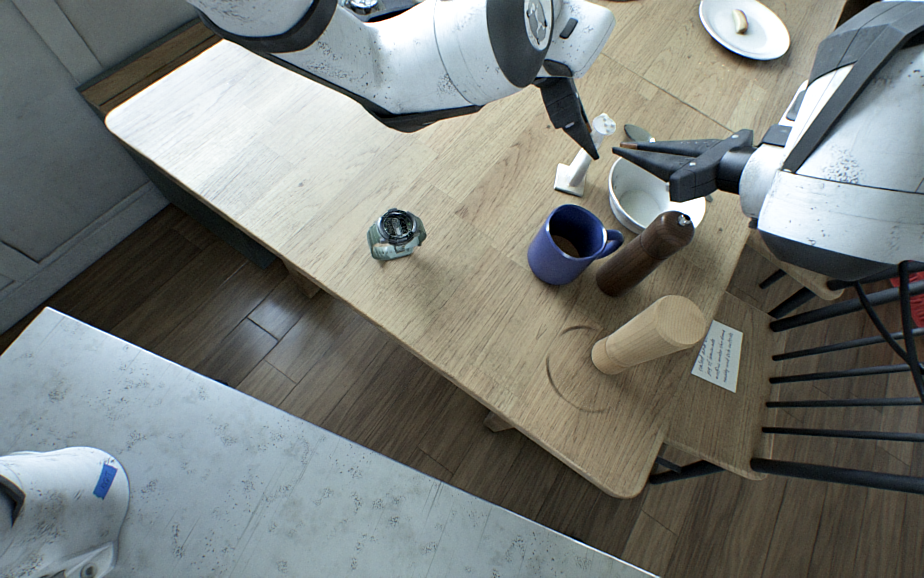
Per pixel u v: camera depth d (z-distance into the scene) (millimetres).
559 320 604
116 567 495
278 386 1213
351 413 1216
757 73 900
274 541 529
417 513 566
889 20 251
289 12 225
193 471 544
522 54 340
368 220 617
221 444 561
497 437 1255
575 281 633
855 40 266
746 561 1233
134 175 1225
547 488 1223
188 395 577
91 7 909
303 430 583
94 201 1169
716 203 739
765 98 872
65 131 1007
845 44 272
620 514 1227
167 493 531
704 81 862
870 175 271
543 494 1215
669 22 920
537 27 347
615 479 532
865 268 295
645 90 822
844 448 1420
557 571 566
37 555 414
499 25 323
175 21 1072
